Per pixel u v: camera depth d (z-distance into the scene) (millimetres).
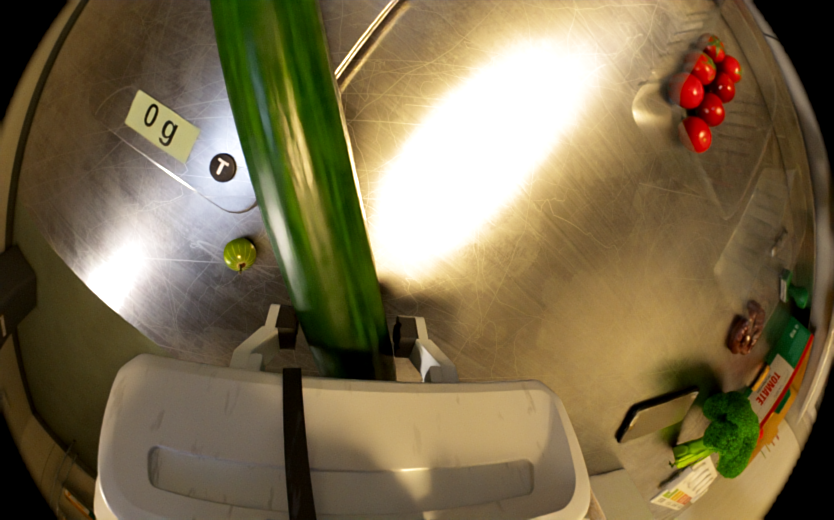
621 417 311
